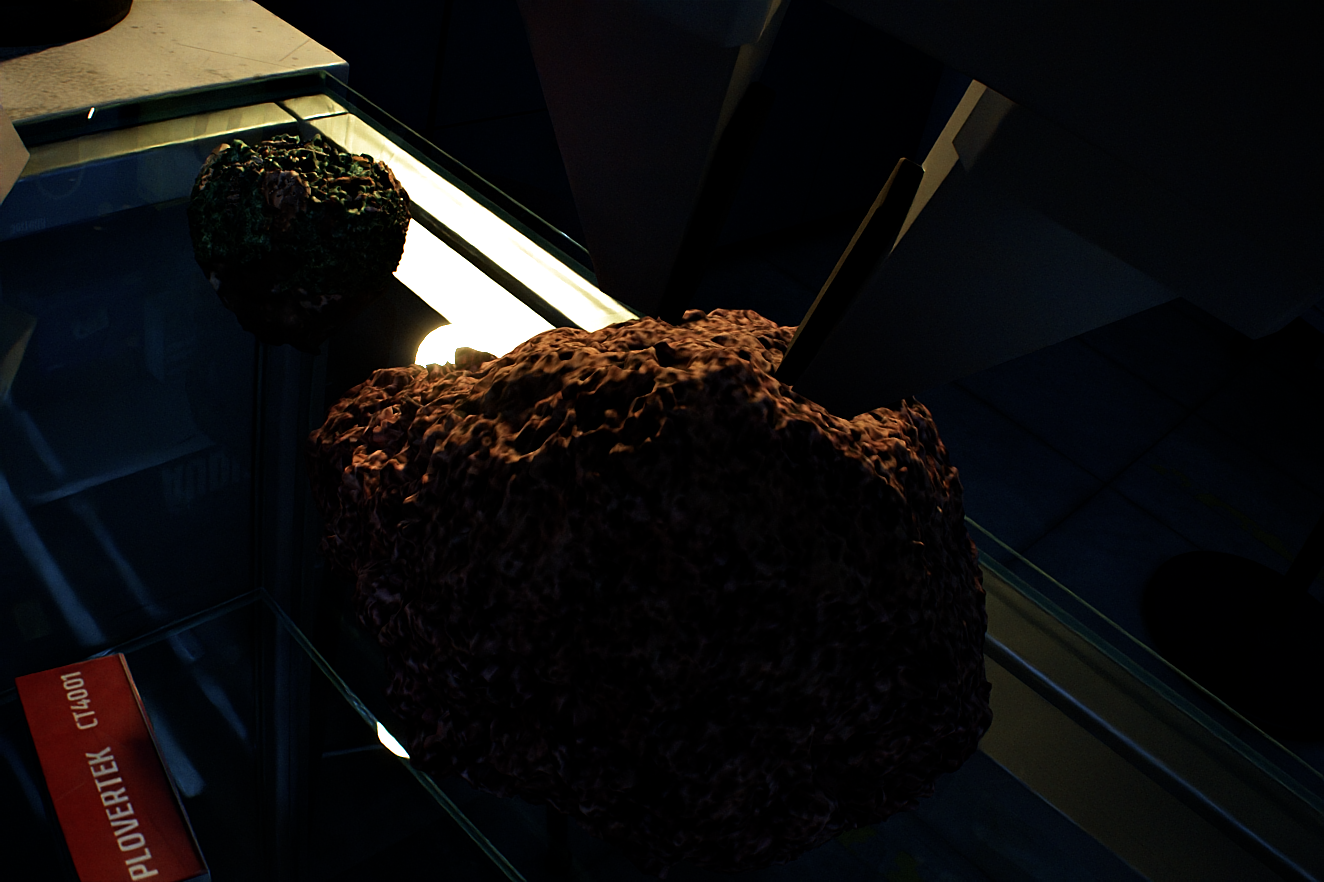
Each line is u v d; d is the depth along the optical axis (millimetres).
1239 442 2343
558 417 157
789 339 179
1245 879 203
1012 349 87
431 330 309
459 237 339
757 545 145
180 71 376
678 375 151
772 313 2341
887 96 2484
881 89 2452
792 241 2624
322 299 248
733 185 93
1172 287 65
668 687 145
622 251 105
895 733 156
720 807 148
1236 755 230
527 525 153
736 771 147
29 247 353
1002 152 63
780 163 2331
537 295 322
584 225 104
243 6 437
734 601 145
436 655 155
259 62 394
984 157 64
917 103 2589
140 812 284
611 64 78
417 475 175
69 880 300
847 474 153
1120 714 235
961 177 71
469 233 341
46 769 286
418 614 158
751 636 146
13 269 352
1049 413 2261
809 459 151
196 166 361
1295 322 2955
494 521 156
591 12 74
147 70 373
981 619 174
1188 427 2343
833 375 107
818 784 155
